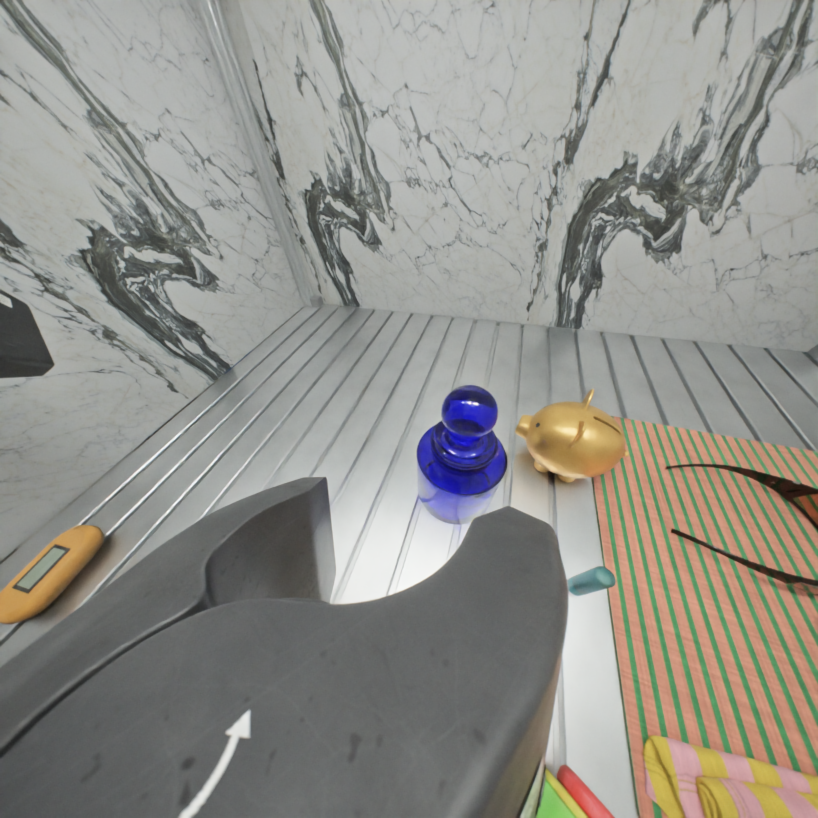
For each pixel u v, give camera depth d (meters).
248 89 0.523
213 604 0.061
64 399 0.397
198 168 0.497
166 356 0.512
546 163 0.464
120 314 0.436
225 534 0.071
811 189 0.394
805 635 0.262
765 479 0.342
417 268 0.669
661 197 0.449
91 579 0.347
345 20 0.422
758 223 0.435
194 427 0.520
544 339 0.630
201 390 0.590
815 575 0.292
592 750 0.226
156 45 0.410
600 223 0.497
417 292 0.716
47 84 0.328
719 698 0.239
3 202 0.316
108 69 0.371
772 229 0.434
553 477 0.401
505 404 0.500
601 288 0.572
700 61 0.350
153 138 0.429
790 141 0.371
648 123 0.399
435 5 0.385
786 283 0.474
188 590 0.054
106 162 0.387
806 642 0.258
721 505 0.348
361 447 0.459
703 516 0.341
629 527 0.339
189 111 0.466
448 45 0.407
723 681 0.245
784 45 0.325
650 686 0.247
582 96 0.401
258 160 0.583
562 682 0.255
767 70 0.340
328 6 0.417
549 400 0.515
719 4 0.321
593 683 0.252
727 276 0.493
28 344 0.194
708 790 0.197
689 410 0.459
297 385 0.583
